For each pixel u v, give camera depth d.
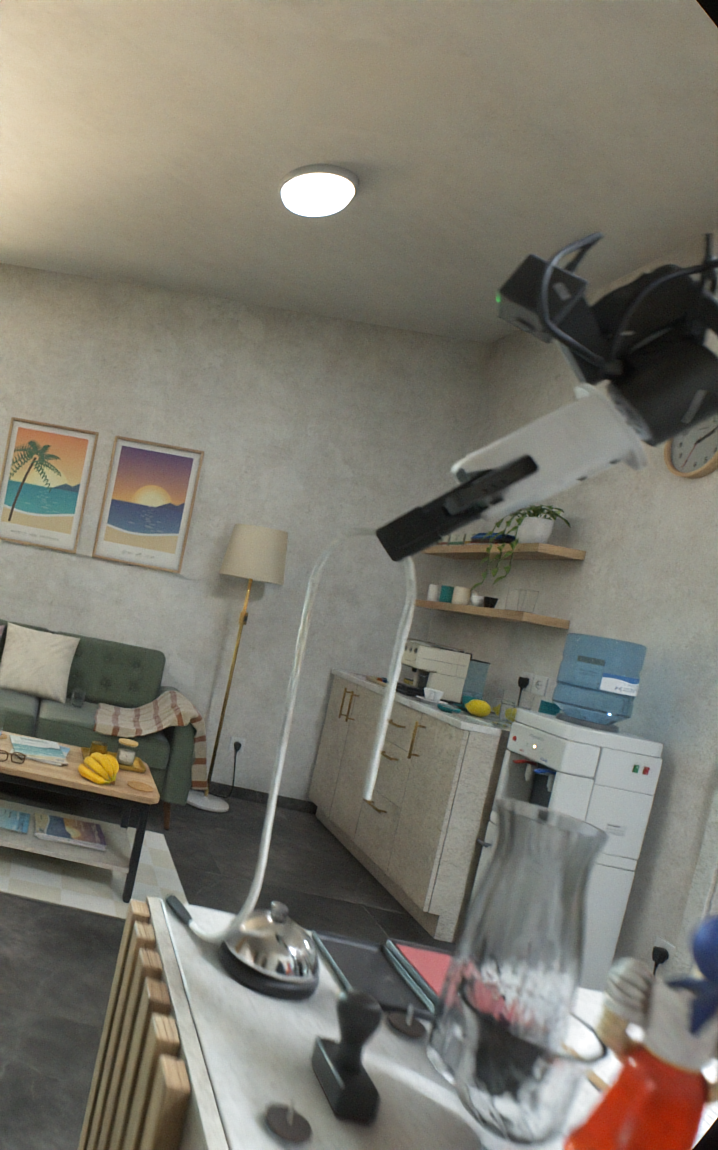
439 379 4.028
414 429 4.048
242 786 4.193
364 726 3.592
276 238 3.296
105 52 2.306
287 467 4.114
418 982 0.618
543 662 3.077
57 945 2.237
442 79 2.138
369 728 3.534
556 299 0.504
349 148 2.549
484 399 3.952
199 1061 0.478
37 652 3.889
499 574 3.512
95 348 4.182
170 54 2.259
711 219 2.508
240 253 3.513
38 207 3.442
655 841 2.357
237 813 3.910
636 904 2.380
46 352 4.206
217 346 4.124
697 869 2.169
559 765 2.388
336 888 3.110
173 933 0.647
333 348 4.071
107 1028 0.688
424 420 4.042
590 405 0.485
